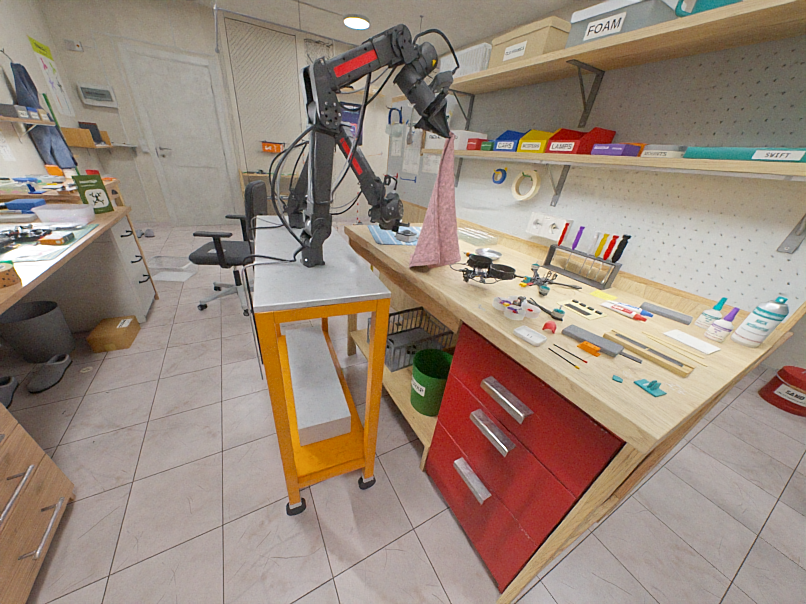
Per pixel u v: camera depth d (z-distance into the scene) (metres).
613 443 0.486
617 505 1.059
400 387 1.353
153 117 3.539
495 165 1.275
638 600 0.887
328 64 0.589
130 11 3.077
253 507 1.030
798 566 1.002
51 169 2.292
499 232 1.317
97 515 0.972
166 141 3.698
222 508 1.020
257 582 0.855
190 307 2.212
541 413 0.605
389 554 0.940
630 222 0.875
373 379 0.805
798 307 0.632
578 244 1.020
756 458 1.389
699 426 1.543
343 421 1.042
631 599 0.888
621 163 0.714
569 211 1.028
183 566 0.874
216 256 1.988
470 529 0.924
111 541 0.913
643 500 1.164
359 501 1.076
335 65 0.597
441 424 0.978
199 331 1.946
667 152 0.669
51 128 2.324
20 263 1.013
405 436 1.342
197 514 0.998
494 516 0.804
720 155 0.580
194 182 4.034
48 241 1.176
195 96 3.623
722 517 1.129
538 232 1.100
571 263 1.052
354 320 1.714
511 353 0.613
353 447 1.038
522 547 0.725
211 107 3.742
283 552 0.923
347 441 1.057
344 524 1.006
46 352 1.557
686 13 0.613
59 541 0.903
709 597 0.907
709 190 0.720
